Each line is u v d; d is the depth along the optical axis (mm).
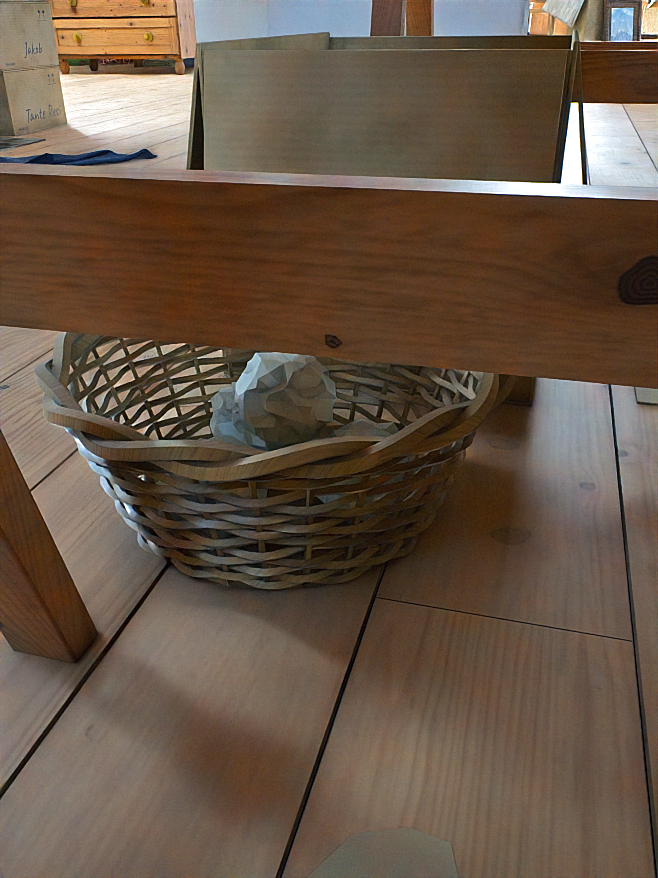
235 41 698
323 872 323
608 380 245
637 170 1731
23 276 281
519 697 405
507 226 221
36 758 375
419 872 322
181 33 4653
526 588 481
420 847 332
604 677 416
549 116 579
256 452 393
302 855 330
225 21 2131
